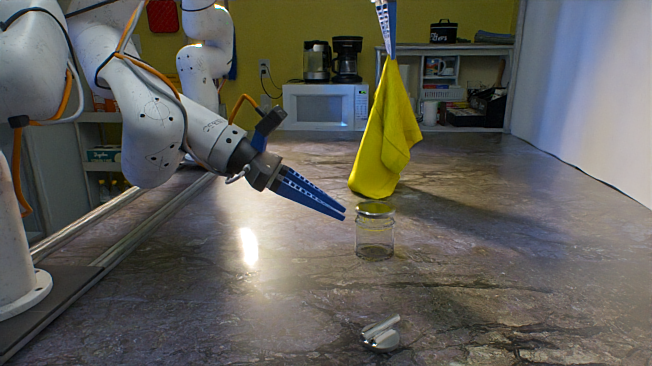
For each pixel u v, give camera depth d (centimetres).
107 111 252.2
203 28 109.3
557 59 131.0
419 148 143.9
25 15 46.5
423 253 69.0
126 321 51.9
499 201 92.8
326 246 71.6
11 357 46.0
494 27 247.7
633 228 78.5
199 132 61.0
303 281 60.7
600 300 55.9
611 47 104.0
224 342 48.0
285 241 73.5
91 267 59.6
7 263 48.7
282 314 53.1
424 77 245.4
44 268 59.5
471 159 128.9
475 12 245.8
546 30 141.5
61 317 52.8
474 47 234.4
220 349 46.9
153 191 100.4
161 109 53.2
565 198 94.5
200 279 61.4
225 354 46.1
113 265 64.6
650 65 90.9
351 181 97.5
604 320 51.8
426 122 208.2
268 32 256.5
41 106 45.1
